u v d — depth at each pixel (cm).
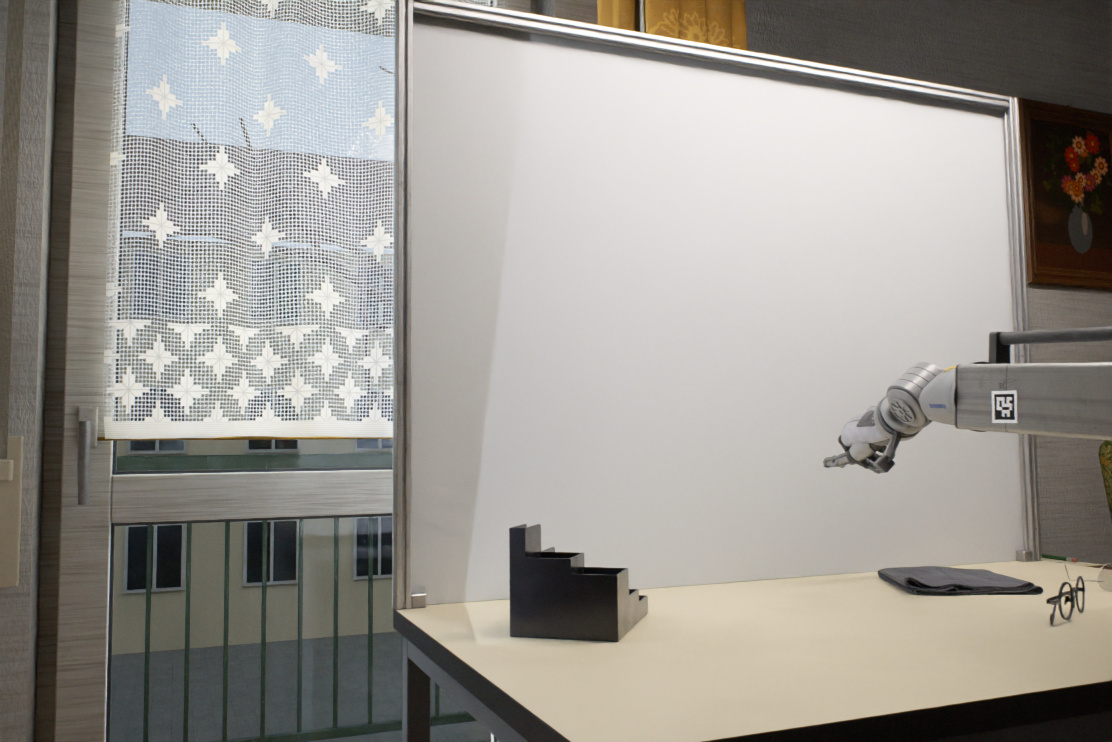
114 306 157.8
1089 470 235.3
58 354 159.4
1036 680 81.5
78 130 157.8
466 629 107.1
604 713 73.2
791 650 94.6
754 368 145.4
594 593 100.4
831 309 151.8
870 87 157.7
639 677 84.3
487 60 132.8
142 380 152.9
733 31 166.5
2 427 144.4
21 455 146.7
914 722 73.0
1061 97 241.9
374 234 171.6
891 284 156.8
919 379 117.9
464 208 129.9
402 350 123.1
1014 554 162.3
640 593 131.7
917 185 160.6
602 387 135.5
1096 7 249.8
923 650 93.8
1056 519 229.7
